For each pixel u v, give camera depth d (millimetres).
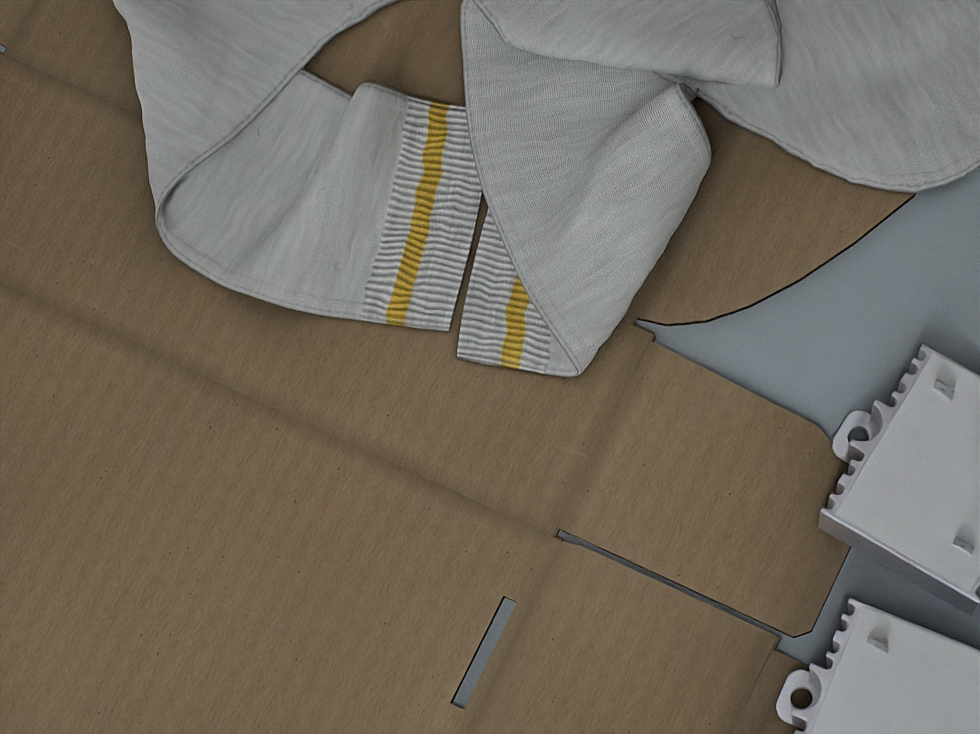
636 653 703
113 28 797
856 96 740
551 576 714
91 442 753
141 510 743
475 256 748
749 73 740
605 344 734
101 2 801
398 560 724
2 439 758
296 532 732
